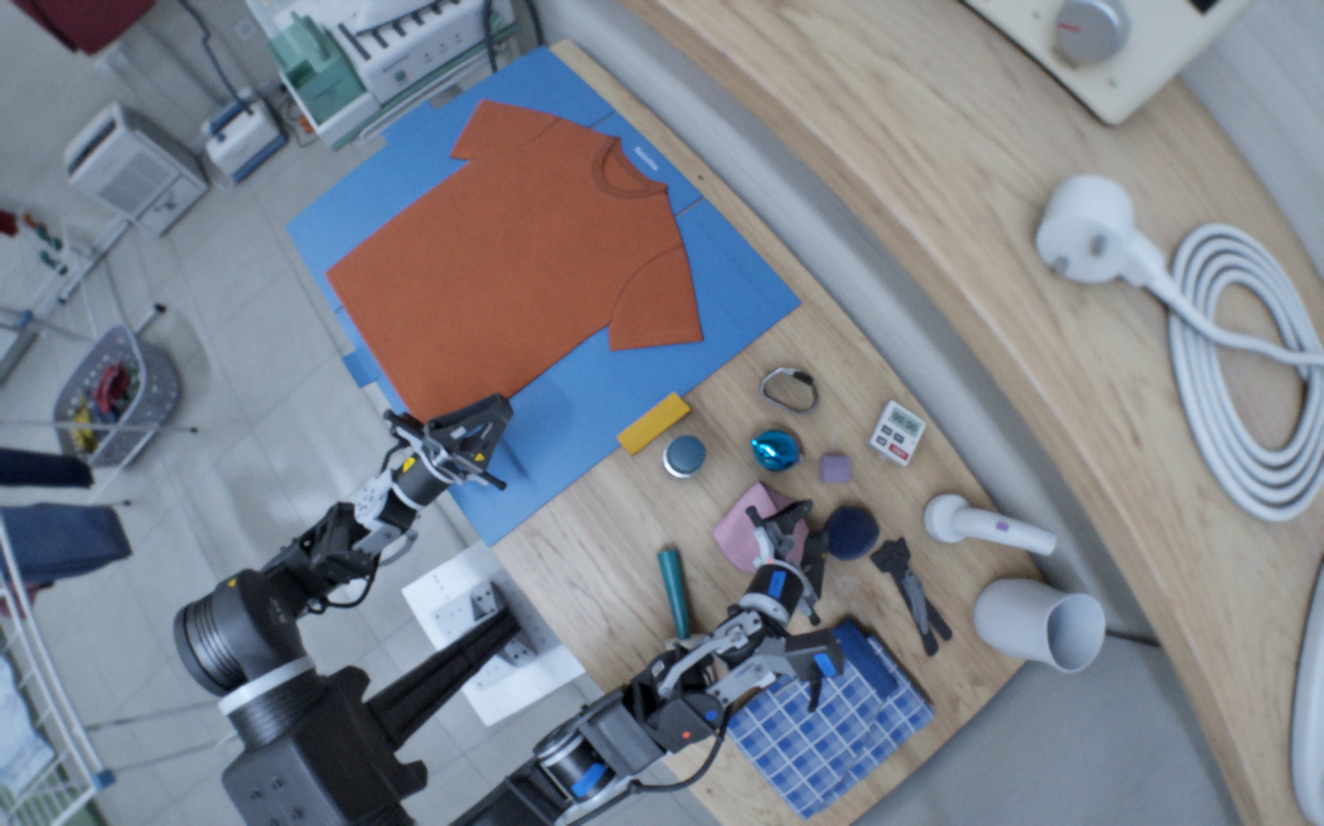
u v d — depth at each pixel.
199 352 1.685
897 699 0.617
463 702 1.500
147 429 1.378
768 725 0.613
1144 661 0.497
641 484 0.704
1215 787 0.295
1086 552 0.572
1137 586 0.173
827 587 0.680
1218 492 0.163
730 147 0.715
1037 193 0.183
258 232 1.756
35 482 0.968
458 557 1.108
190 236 1.766
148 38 1.273
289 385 1.659
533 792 0.460
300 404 1.648
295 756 0.336
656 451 0.710
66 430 1.460
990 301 0.176
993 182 0.184
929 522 0.667
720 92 0.635
